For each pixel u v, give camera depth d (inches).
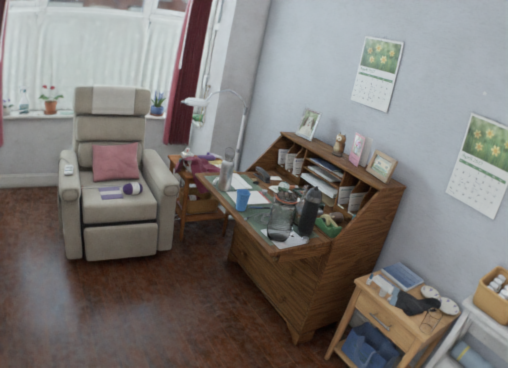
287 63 102.70
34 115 103.62
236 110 120.70
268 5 109.01
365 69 76.45
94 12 104.65
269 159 91.60
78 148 90.63
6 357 48.34
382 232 70.68
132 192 85.93
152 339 66.46
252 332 74.90
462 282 56.69
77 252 80.11
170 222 91.27
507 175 48.81
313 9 90.72
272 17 108.24
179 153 142.31
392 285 61.69
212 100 119.12
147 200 86.12
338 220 69.77
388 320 55.60
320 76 90.48
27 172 111.01
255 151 120.32
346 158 78.29
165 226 90.91
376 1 71.38
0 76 87.10
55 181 118.01
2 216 90.92
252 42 112.40
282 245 58.69
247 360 66.62
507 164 48.74
